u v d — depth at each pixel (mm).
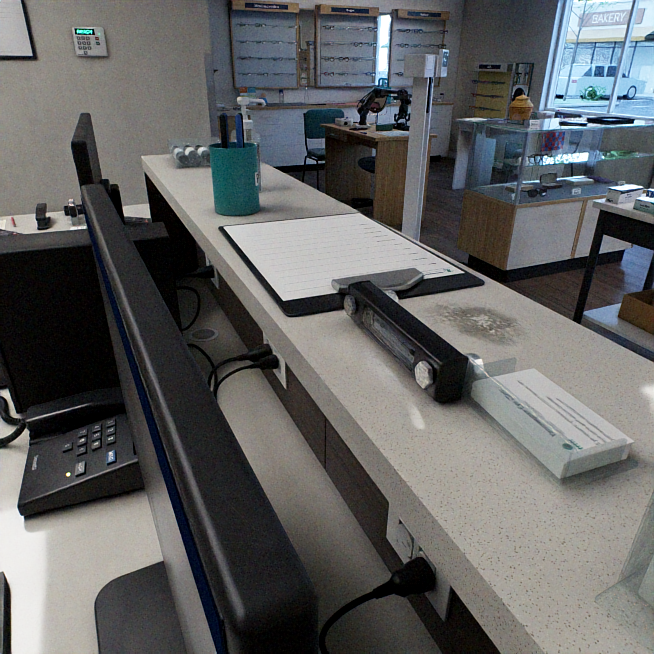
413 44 6871
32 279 803
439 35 7119
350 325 479
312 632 137
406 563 521
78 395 831
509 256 3328
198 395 208
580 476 306
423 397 377
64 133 2761
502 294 546
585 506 285
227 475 168
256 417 897
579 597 236
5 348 832
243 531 148
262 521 152
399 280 544
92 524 687
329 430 729
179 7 2735
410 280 544
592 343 452
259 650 129
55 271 810
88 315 858
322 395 403
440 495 292
